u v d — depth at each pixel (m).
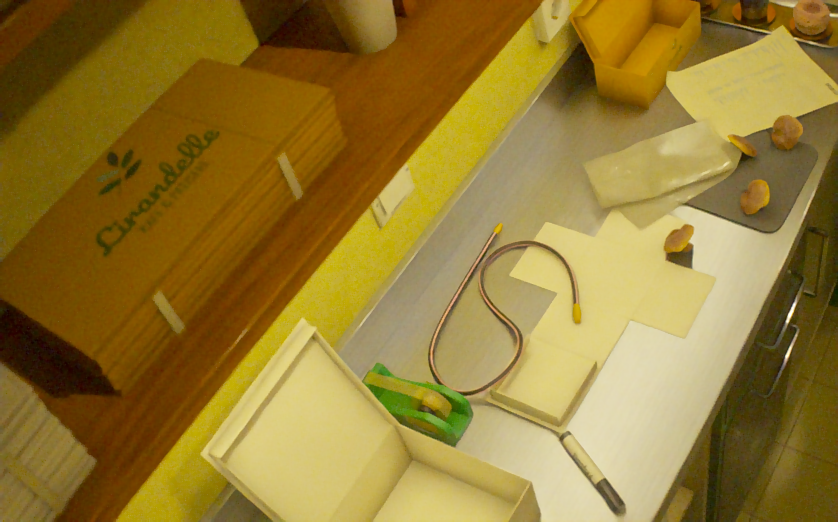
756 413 1.607
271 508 1.038
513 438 1.245
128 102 0.891
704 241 1.382
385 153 0.846
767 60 1.609
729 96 1.570
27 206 0.826
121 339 0.712
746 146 1.428
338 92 0.923
